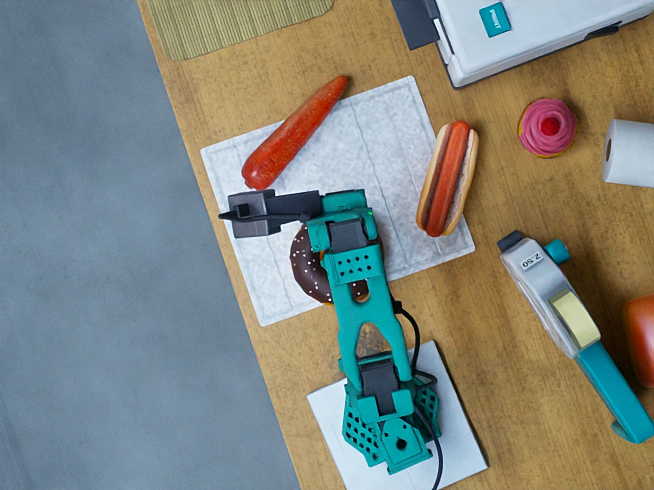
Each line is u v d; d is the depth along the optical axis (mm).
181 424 2441
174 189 2448
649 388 1539
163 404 2441
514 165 1544
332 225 1271
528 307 1541
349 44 1548
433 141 1543
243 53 1549
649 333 1499
